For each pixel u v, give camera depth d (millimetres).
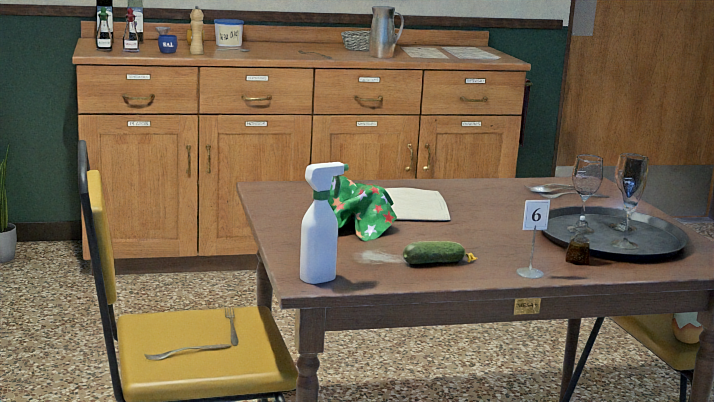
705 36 4686
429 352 3320
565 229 2316
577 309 2079
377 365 3205
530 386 3120
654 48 4641
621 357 3364
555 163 4636
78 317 3440
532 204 1979
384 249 2124
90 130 3588
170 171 3710
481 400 3013
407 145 3901
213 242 3833
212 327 2343
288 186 2556
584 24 4517
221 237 3839
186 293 3701
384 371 3166
